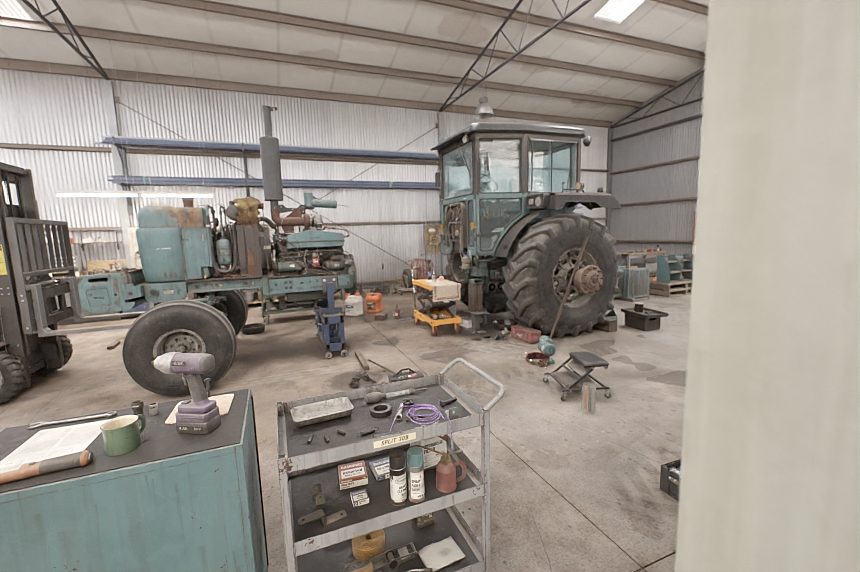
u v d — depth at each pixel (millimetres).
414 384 1866
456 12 7381
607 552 1880
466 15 7485
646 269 8204
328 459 1275
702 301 473
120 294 4234
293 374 4439
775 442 413
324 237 5043
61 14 6219
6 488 967
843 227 351
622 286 8330
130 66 7843
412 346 5390
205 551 1142
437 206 10955
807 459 389
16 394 3903
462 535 1760
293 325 6886
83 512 1017
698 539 501
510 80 9861
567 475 2475
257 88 8928
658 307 7453
